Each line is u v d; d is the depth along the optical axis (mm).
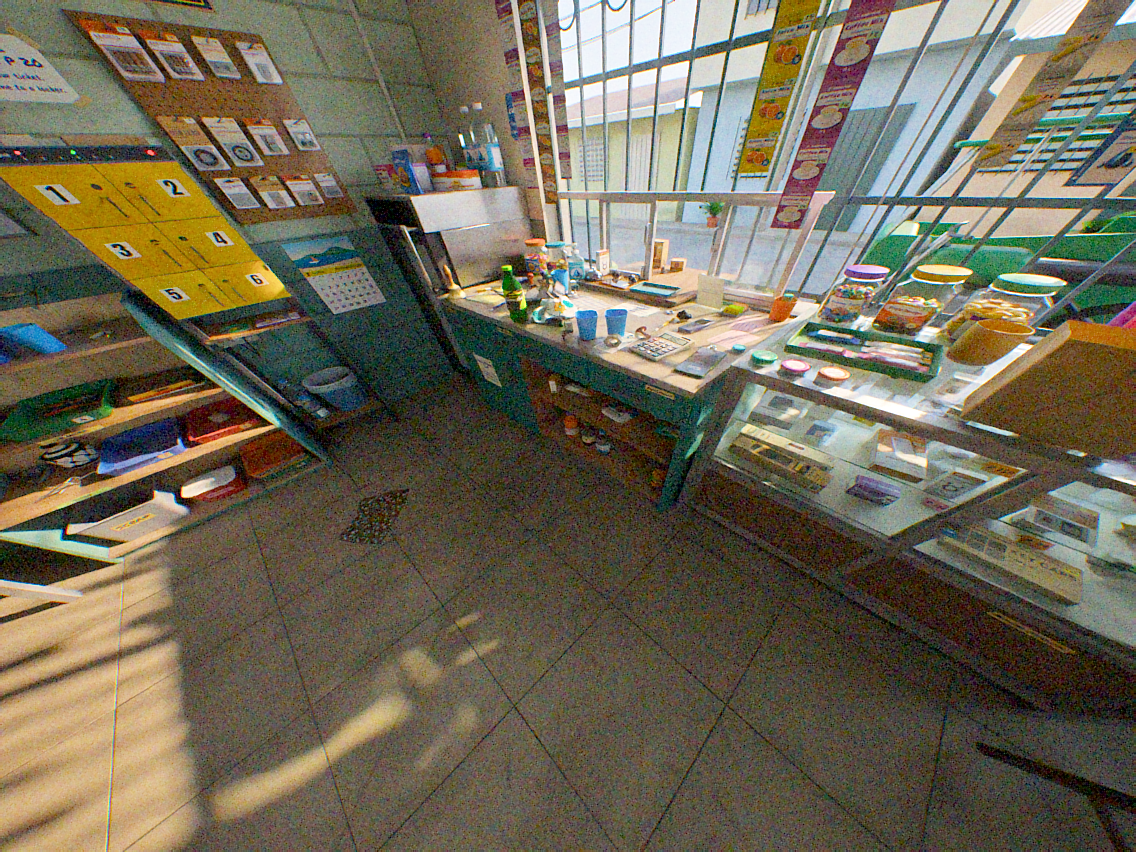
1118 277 1806
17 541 1087
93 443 1329
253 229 1307
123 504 1465
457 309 1335
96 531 1236
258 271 1203
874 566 892
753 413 870
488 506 1451
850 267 810
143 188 948
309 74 1188
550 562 1232
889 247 2504
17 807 801
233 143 1128
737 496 1069
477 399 2135
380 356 1928
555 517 1389
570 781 792
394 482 1591
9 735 909
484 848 720
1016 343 625
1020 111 541
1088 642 619
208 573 1262
